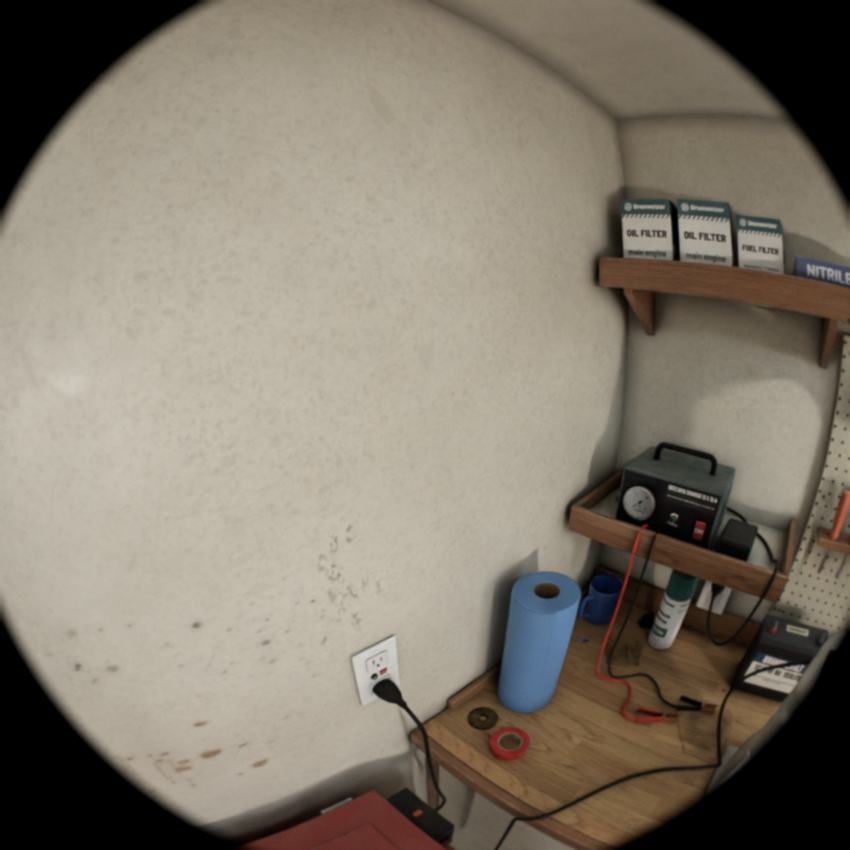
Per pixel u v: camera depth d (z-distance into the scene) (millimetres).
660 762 447
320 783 488
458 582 594
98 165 204
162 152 239
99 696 253
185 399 307
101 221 223
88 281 229
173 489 310
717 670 618
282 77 282
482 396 546
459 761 535
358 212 377
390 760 596
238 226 305
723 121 518
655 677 657
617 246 746
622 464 899
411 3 333
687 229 570
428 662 592
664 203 588
